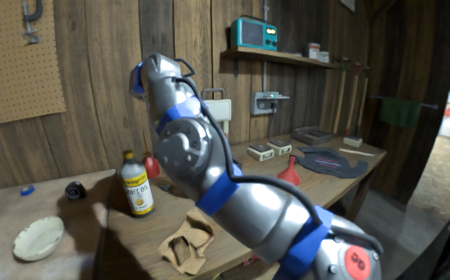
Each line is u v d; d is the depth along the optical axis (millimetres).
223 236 391
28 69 425
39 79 457
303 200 96
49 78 476
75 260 283
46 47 436
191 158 142
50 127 542
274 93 956
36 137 520
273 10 833
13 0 314
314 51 901
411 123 1184
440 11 736
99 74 584
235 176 128
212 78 822
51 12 402
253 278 792
